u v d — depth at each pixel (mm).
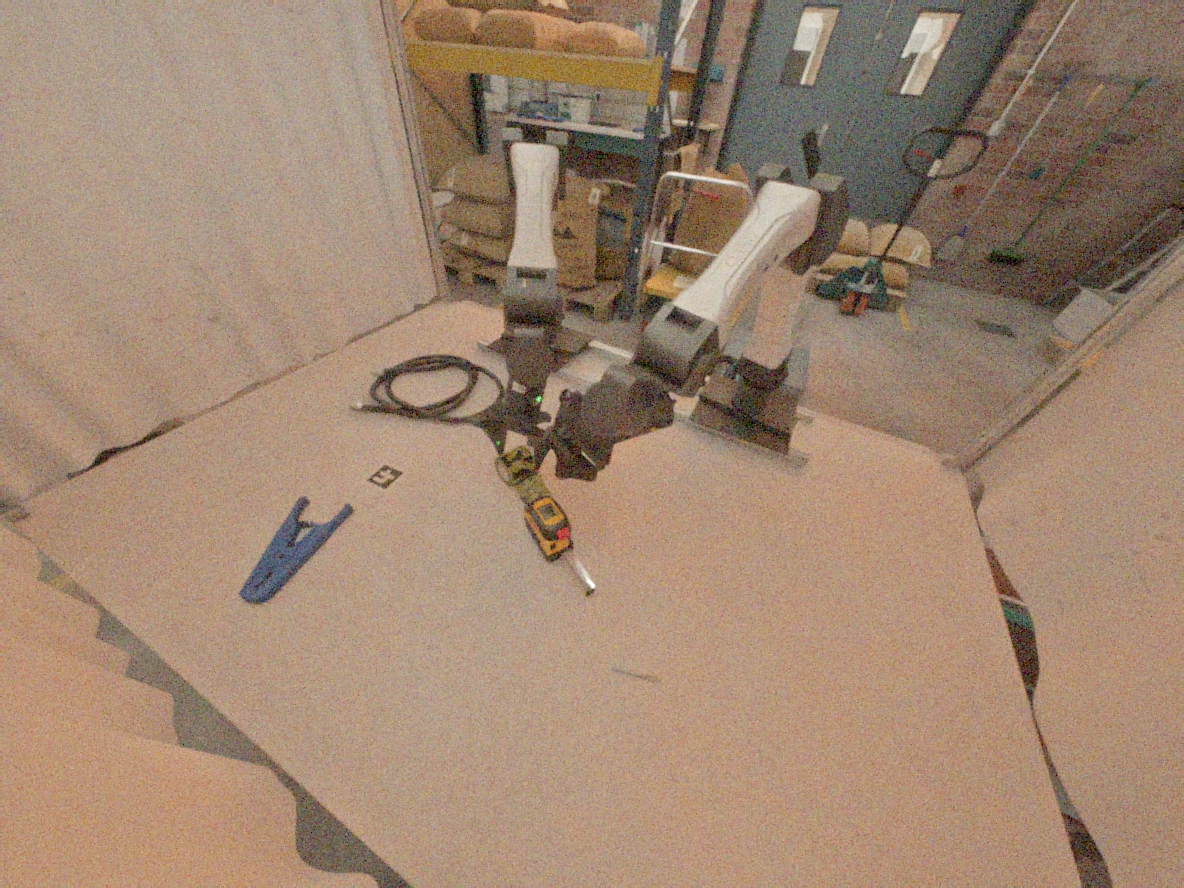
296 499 602
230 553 531
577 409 494
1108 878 939
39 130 475
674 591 537
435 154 3121
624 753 405
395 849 344
